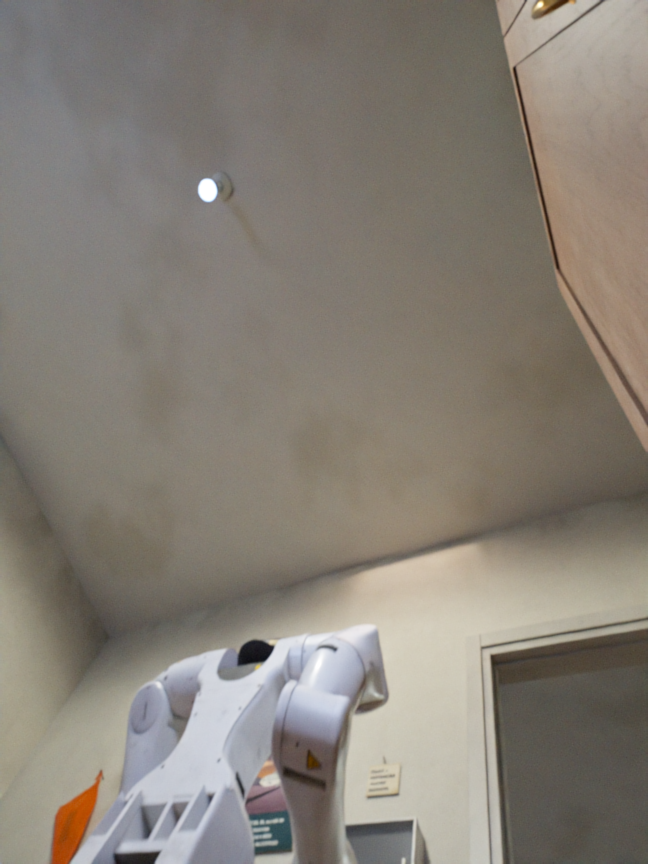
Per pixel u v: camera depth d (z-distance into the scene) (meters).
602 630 1.908
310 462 2.705
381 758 1.894
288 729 0.721
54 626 3.161
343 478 2.690
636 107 0.455
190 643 2.997
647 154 0.457
